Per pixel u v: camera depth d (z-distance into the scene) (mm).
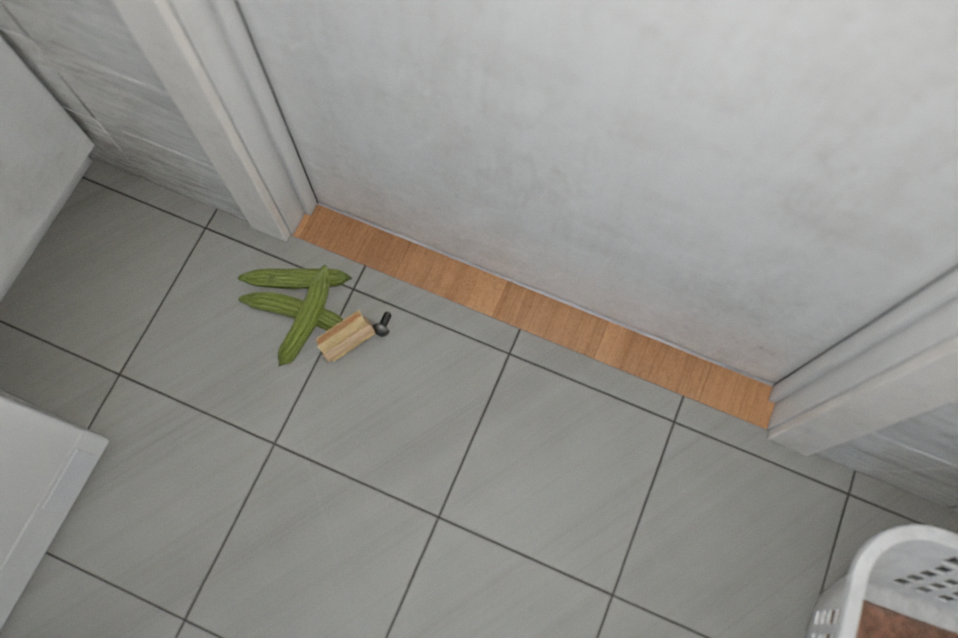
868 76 662
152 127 1217
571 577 1267
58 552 1279
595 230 1115
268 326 1398
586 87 831
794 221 896
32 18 1034
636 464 1321
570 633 1239
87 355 1382
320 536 1286
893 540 1041
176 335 1393
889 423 1058
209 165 1270
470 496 1306
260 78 1088
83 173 1488
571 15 742
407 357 1379
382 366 1374
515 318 1401
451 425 1342
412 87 972
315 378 1368
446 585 1262
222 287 1421
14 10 1035
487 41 830
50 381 1367
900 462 1195
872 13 605
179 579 1265
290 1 913
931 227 806
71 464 1232
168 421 1345
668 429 1339
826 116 724
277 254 1440
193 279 1426
